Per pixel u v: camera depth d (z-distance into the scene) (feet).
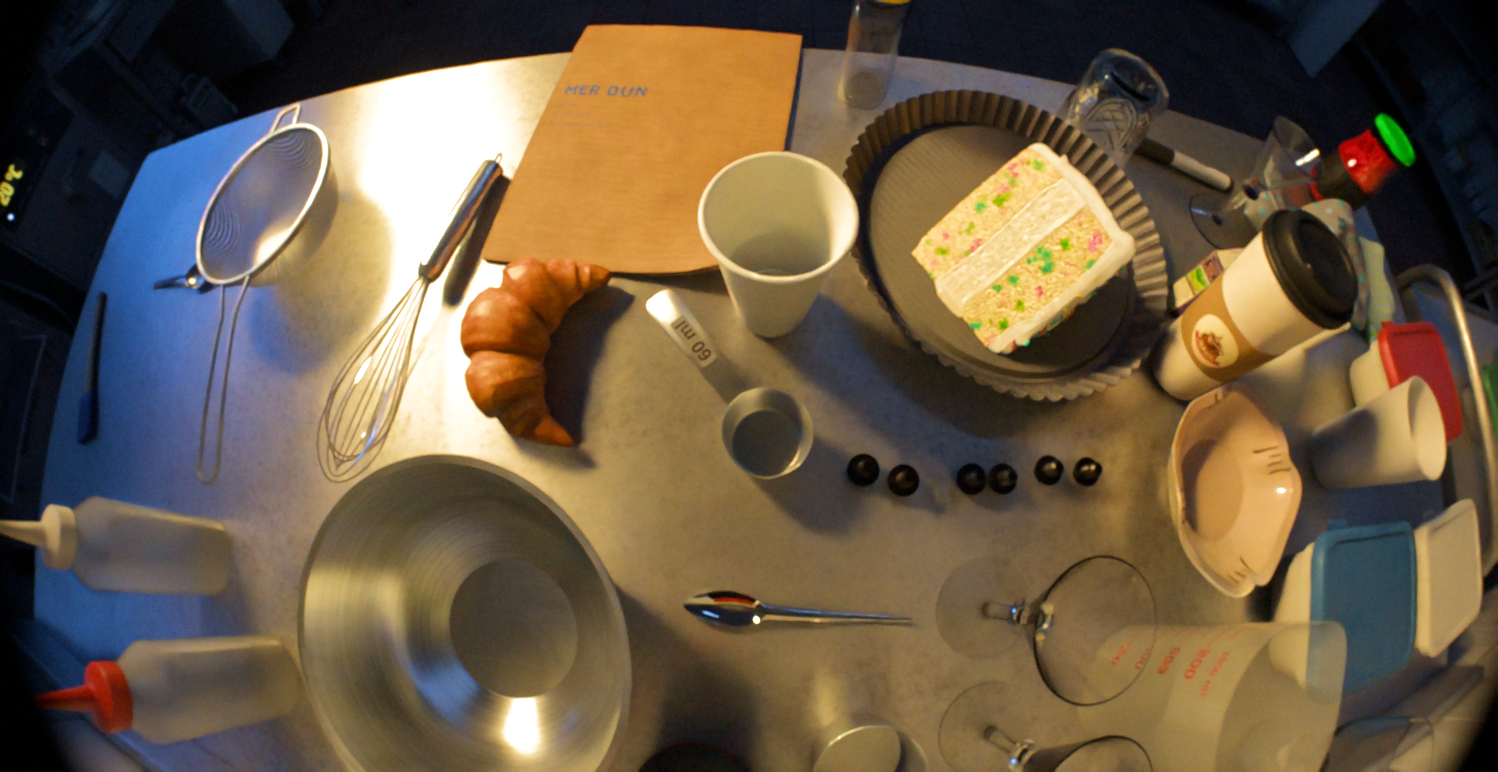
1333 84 6.418
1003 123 1.423
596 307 1.227
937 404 1.173
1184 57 5.896
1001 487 1.089
